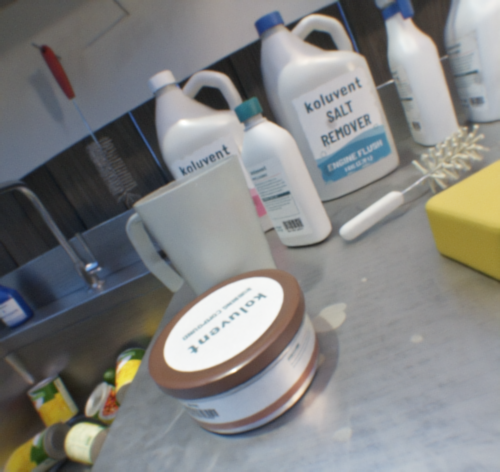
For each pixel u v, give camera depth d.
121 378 0.645
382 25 0.736
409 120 0.573
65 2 0.591
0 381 0.710
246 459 0.190
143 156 0.862
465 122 0.578
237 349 0.201
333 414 0.191
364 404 0.187
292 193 0.380
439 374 0.181
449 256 0.263
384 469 0.150
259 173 0.391
